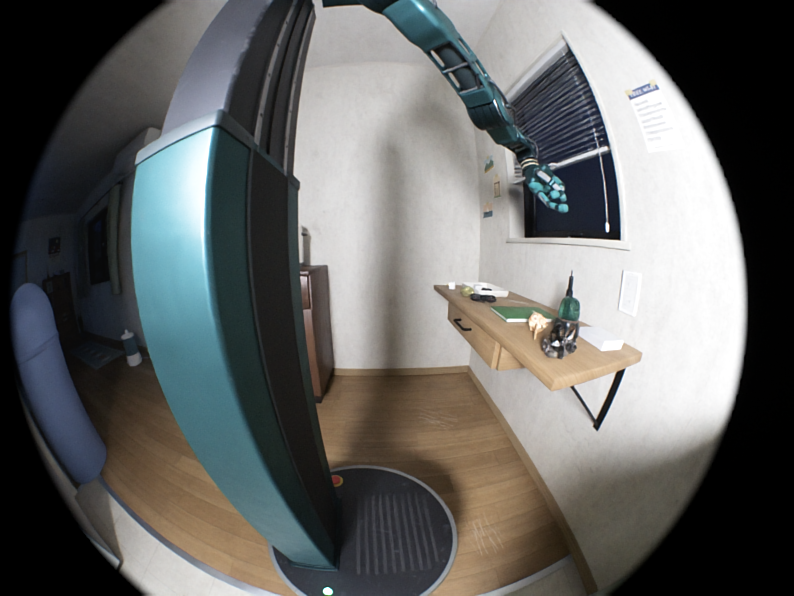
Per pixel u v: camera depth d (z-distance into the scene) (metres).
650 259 0.274
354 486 0.573
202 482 0.622
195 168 0.105
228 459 0.168
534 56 0.396
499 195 1.111
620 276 0.398
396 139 1.297
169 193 0.107
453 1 0.372
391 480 0.597
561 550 0.270
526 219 1.021
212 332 0.135
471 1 0.332
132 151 0.955
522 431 0.868
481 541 0.458
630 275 0.354
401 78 1.149
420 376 1.685
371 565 0.307
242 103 0.123
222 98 0.101
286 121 0.228
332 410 1.302
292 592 0.263
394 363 1.693
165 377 0.142
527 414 0.857
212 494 0.582
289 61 0.179
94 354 1.297
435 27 0.168
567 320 0.454
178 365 0.140
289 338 0.291
